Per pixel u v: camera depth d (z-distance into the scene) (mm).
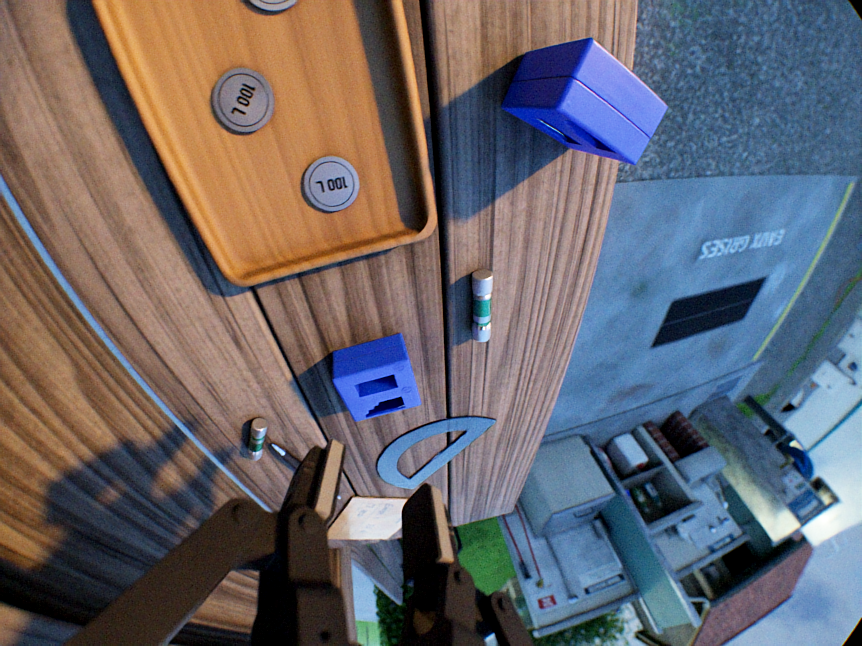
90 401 166
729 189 1138
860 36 645
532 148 155
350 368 201
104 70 104
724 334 1829
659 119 105
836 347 2650
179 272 169
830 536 2509
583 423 2163
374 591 1910
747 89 865
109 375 186
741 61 799
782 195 1184
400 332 219
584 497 1866
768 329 1936
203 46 105
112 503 161
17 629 63
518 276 204
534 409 305
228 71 111
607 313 1496
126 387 200
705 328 1748
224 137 128
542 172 163
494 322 225
